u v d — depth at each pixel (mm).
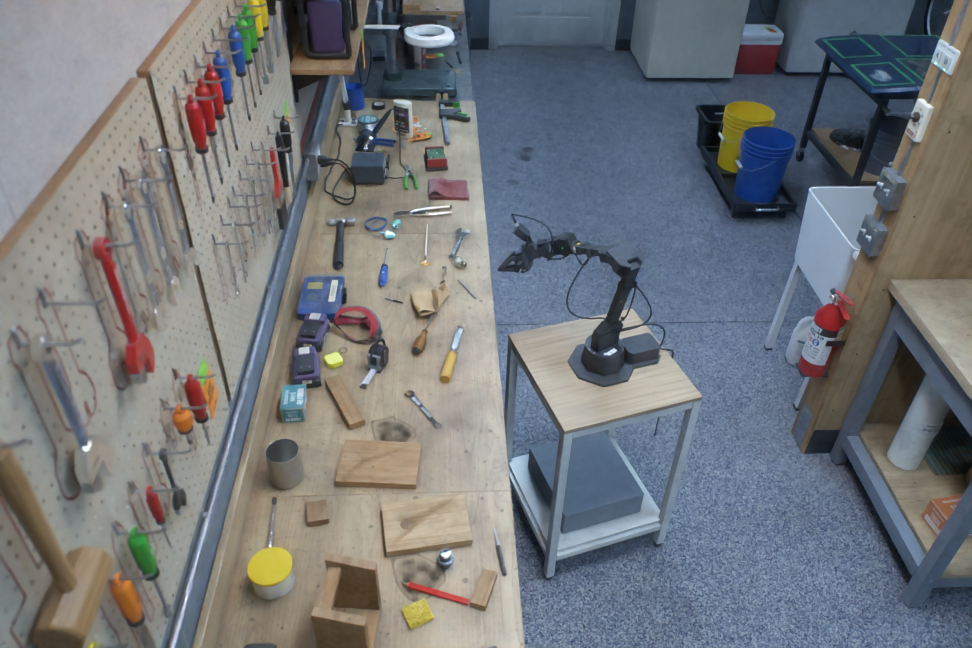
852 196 3364
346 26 2549
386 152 3328
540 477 2895
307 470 2012
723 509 3062
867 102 6224
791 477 3196
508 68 6602
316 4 2518
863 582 2822
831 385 3054
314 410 2179
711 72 6399
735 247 4528
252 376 2069
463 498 1930
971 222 2614
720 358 3763
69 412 947
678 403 2424
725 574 2835
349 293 2603
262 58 1998
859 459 3040
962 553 2690
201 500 1549
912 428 2873
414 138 3498
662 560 2875
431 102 3824
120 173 1180
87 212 1069
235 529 1802
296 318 2494
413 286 2642
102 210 1116
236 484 1859
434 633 1672
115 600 1103
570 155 5383
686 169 5264
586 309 4038
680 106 6074
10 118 928
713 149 5238
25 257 910
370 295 2597
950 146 2433
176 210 1335
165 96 1376
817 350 2963
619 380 2480
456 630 1679
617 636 2639
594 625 2668
